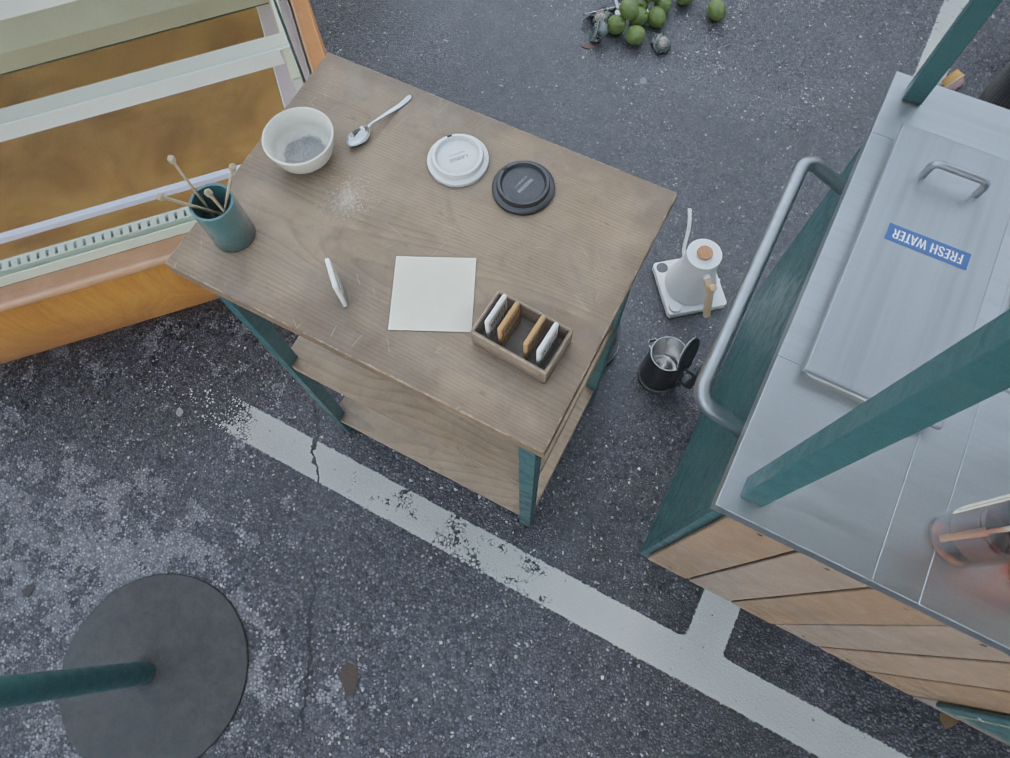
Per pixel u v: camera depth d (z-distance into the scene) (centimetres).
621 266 97.9
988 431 90.9
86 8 172.2
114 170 165.3
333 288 91.5
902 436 55.1
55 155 167.4
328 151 101.5
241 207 96.9
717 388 164.7
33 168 166.3
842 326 94.2
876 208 100.6
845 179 117.7
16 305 152.1
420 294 97.2
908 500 88.1
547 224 100.7
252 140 167.1
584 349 93.6
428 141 106.7
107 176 164.7
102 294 159.4
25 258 157.4
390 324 95.7
